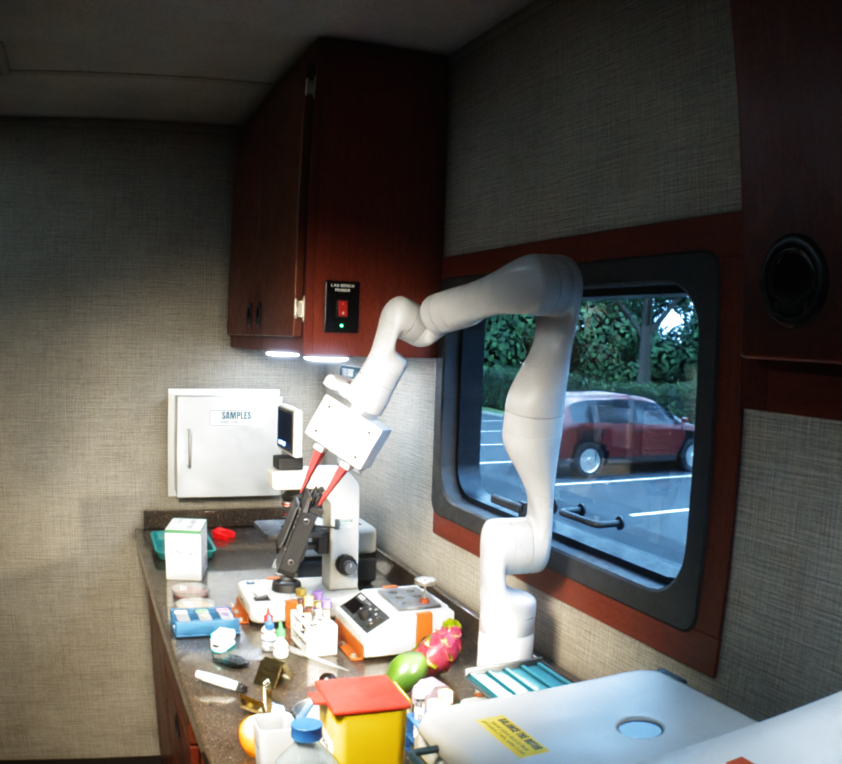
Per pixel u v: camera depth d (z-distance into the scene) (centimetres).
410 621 156.6
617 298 139.3
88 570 243.8
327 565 182.6
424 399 195.5
